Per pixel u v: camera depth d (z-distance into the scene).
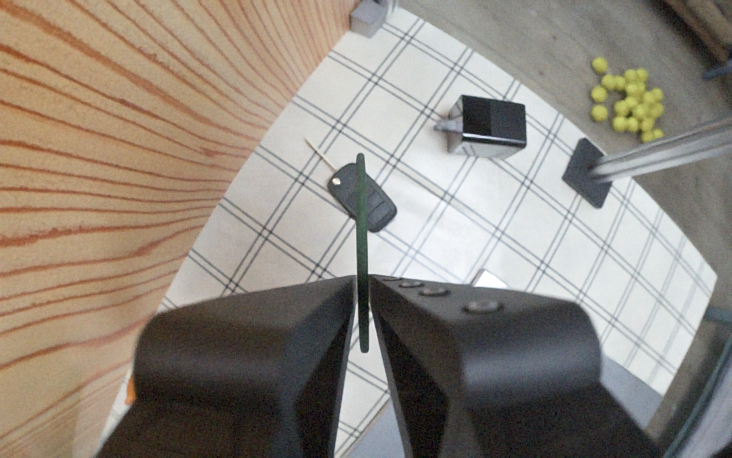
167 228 0.235
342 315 0.074
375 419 0.283
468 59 0.315
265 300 0.051
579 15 1.081
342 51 0.312
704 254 1.030
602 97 0.999
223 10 0.150
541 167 0.309
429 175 0.306
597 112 0.998
